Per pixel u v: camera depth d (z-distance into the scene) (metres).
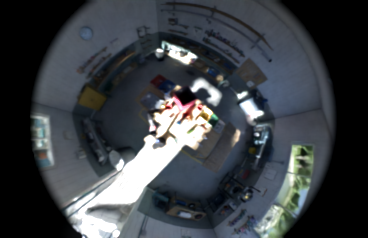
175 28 1.427
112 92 2.068
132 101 2.123
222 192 1.559
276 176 0.617
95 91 1.268
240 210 0.709
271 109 1.598
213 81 2.614
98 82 1.214
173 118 1.320
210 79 2.613
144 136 1.999
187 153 2.059
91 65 0.771
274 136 1.379
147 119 2.093
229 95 2.598
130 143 1.896
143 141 1.969
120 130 1.911
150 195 1.372
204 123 1.369
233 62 1.642
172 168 1.927
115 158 1.135
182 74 2.500
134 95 2.164
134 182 1.632
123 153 1.335
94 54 0.640
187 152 2.065
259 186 0.879
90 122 1.152
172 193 1.729
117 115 1.972
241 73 1.743
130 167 1.738
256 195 0.742
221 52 1.608
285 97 0.856
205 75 2.622
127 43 1.299
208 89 2.505
